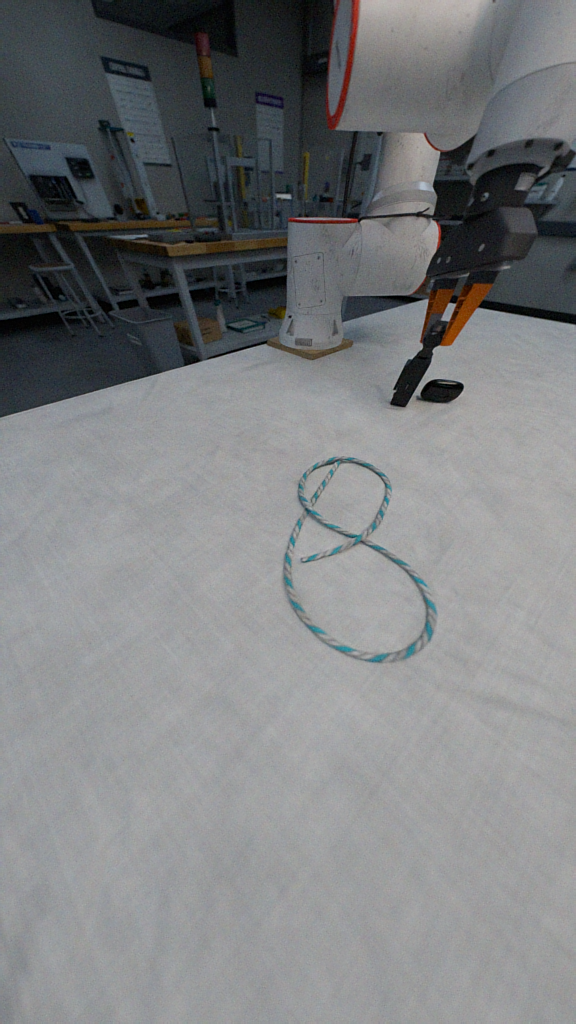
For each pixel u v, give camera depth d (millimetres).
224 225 1474
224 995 113
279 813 147
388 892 130
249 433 382
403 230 416
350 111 238
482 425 401
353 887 131
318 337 536
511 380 502
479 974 117
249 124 2999
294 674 189
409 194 389
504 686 186
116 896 129
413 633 208
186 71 2480
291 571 241
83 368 2163
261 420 405
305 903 128
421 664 194
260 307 3406
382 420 407
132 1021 109
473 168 240
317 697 181
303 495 290
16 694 180
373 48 207
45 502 293
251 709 176
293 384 484
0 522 275
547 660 196
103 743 165
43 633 206
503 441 374
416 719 173
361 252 427
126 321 1599
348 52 210
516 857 137
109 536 265
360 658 191
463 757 162
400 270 455
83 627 209
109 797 150
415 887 131
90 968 117
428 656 197
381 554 254
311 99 3088
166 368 1868
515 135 202
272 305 3474
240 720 172
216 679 187
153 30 2229
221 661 194
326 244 410
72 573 238
